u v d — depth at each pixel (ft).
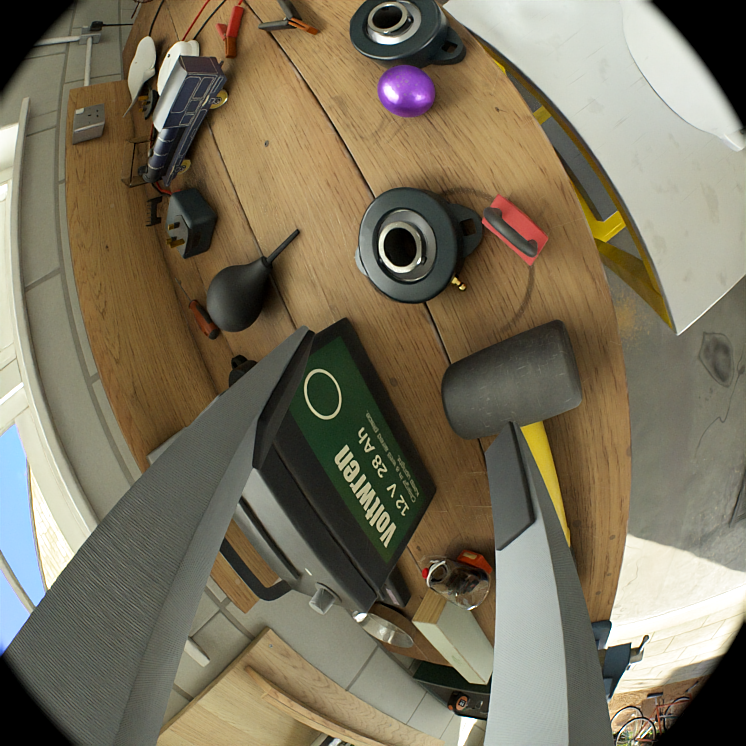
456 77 0.506
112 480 1.198
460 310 0.783
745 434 1.287
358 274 0.910
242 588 1.467
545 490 0.209
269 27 0.583
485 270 0.703
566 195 0.507
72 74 0.751
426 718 2.303
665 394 2.353
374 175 0.750
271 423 0.188
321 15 0.538
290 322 1.146
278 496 0.647
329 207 0.866
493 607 1.181
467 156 0.602
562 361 0.515
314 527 0.682
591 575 0.798
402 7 0.370
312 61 0.650
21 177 0.628
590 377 0.633
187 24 0.730
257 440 0.183
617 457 0.637
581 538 0.787
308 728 1.344
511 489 0.229
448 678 1.969
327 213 0.879
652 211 0.465
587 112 0.462
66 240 1.089
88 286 1.138
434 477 1.056
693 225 0.368
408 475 0.971
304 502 0.687
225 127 0.935
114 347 1.251
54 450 0.854
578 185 1.729
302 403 0.771
